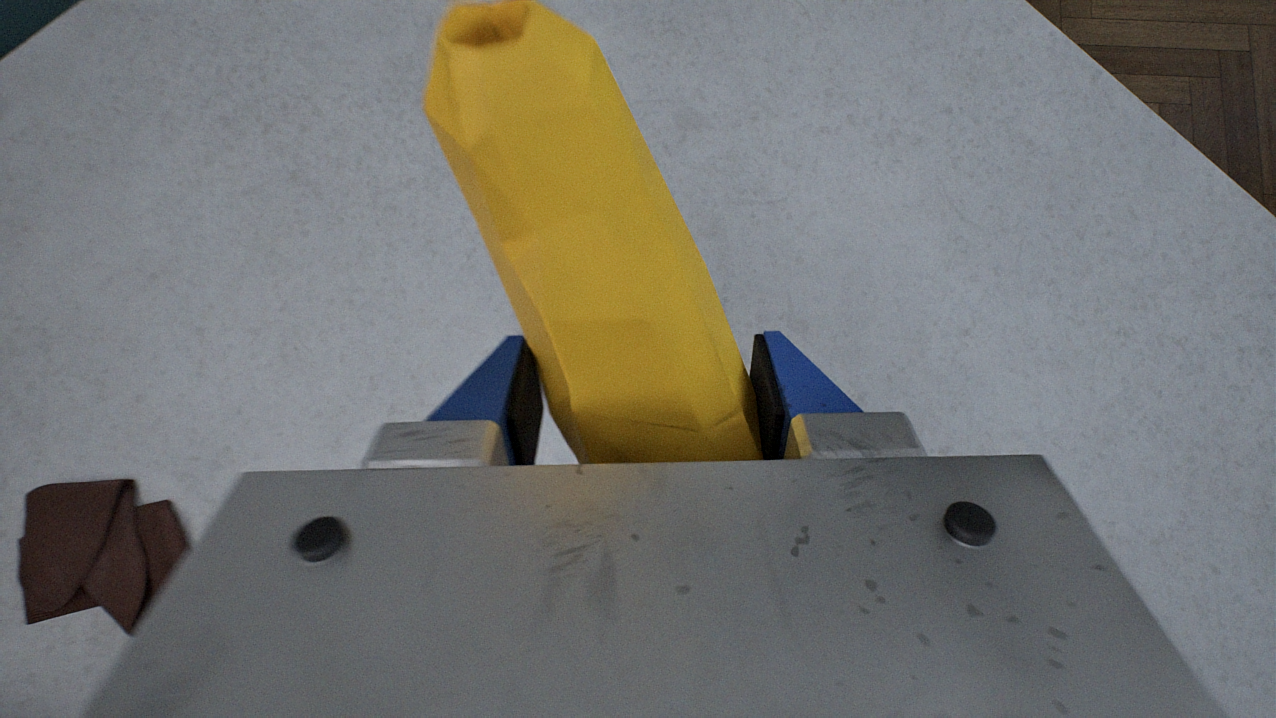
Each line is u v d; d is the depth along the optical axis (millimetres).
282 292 500
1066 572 73
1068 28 1431
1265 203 1347
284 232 509
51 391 493
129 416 488
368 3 541
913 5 523
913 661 65
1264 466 452
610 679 64
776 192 500
